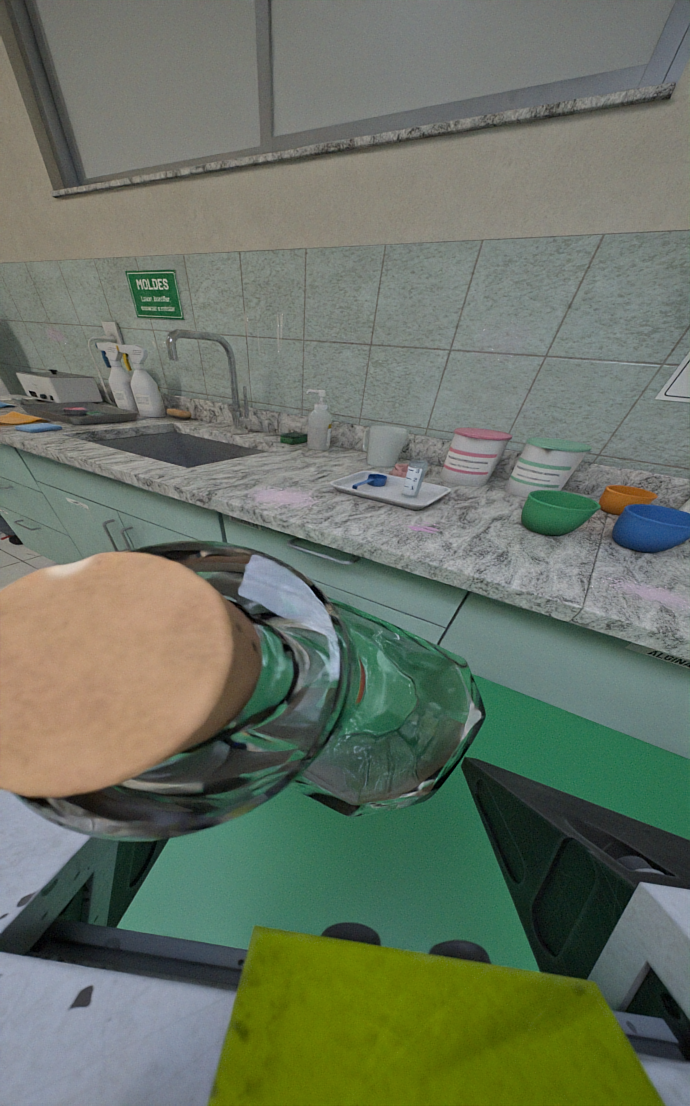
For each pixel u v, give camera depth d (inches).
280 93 27.70
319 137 28.00
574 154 21.84
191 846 11.97
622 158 21.11
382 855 12.12
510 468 34.24
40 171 39.59
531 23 20.78
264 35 26.00
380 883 11.47
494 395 31.73
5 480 49.02
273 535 27.34
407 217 27.32
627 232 22.57
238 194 31.78
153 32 29.74
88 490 38.23
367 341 34.01
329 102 26.73
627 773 15.20
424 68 23.64
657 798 14.39
